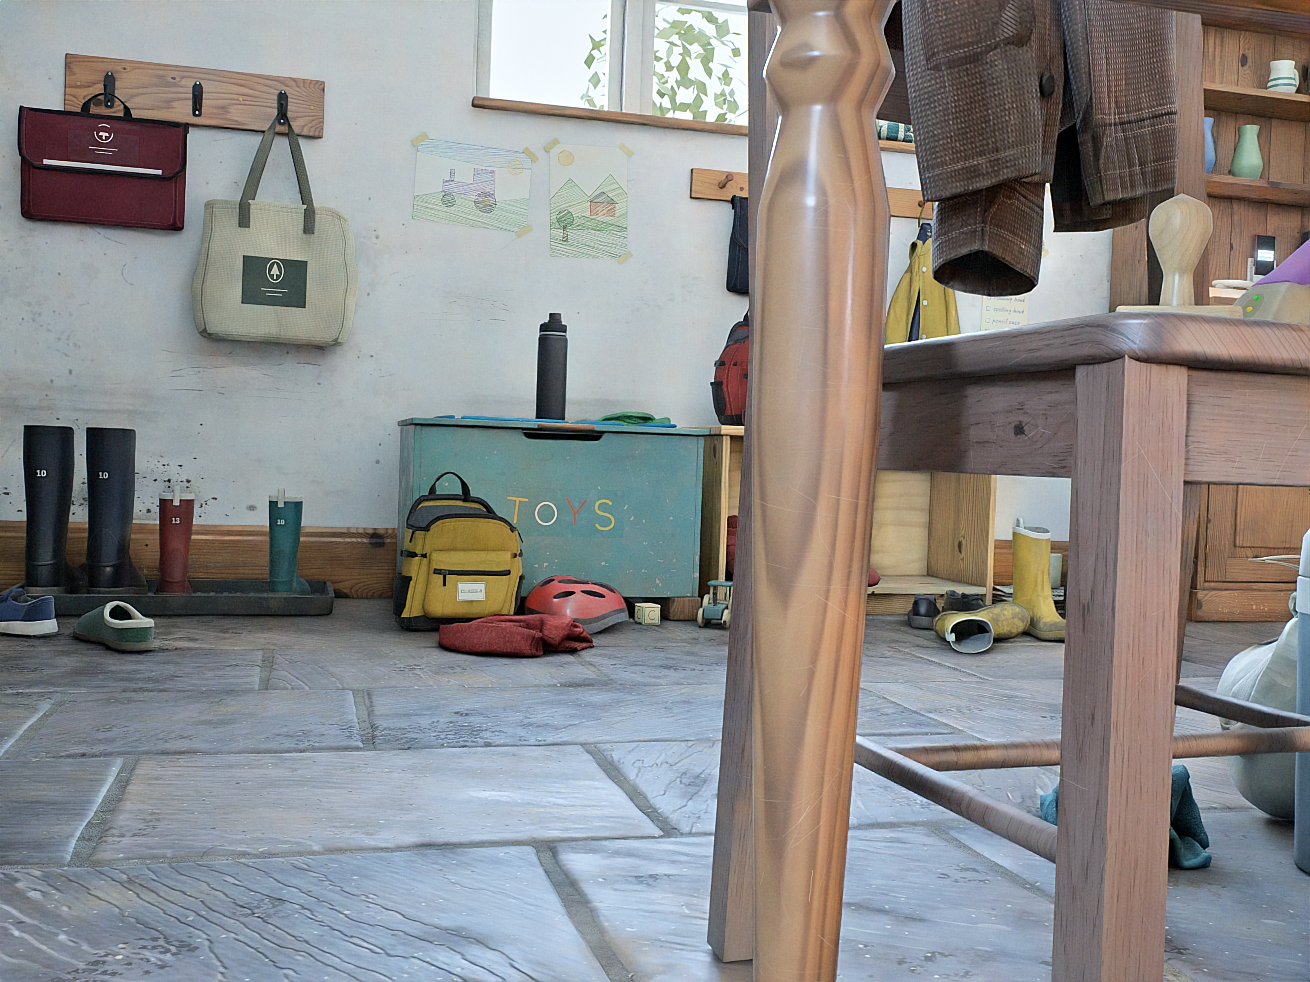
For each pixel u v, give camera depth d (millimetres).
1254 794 1433
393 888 1129
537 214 3397
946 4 941
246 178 3202
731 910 980
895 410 776
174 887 1114
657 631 2862
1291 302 817
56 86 3081
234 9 3181
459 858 1218
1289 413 606
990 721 1974
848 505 580
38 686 1986
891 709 2038
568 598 2772
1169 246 676
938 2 944
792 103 587
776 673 588
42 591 2785
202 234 3093
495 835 1296
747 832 976
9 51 3051
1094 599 578
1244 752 882
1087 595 583
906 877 1204
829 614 581
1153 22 999
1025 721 1983
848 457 578
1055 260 3811
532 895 1123
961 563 3507
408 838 1274
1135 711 569
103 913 1047
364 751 1645
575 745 1708
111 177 3048
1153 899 574
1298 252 851
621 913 1084
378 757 1608
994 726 1937
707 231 3523
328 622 2819
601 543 3002
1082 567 587
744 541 965
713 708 1998
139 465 3157
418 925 1043
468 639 2449
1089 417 586
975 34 934
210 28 3168
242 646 2441
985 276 1030
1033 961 1009
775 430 584
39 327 3088
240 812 1345
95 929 1012
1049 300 3810
